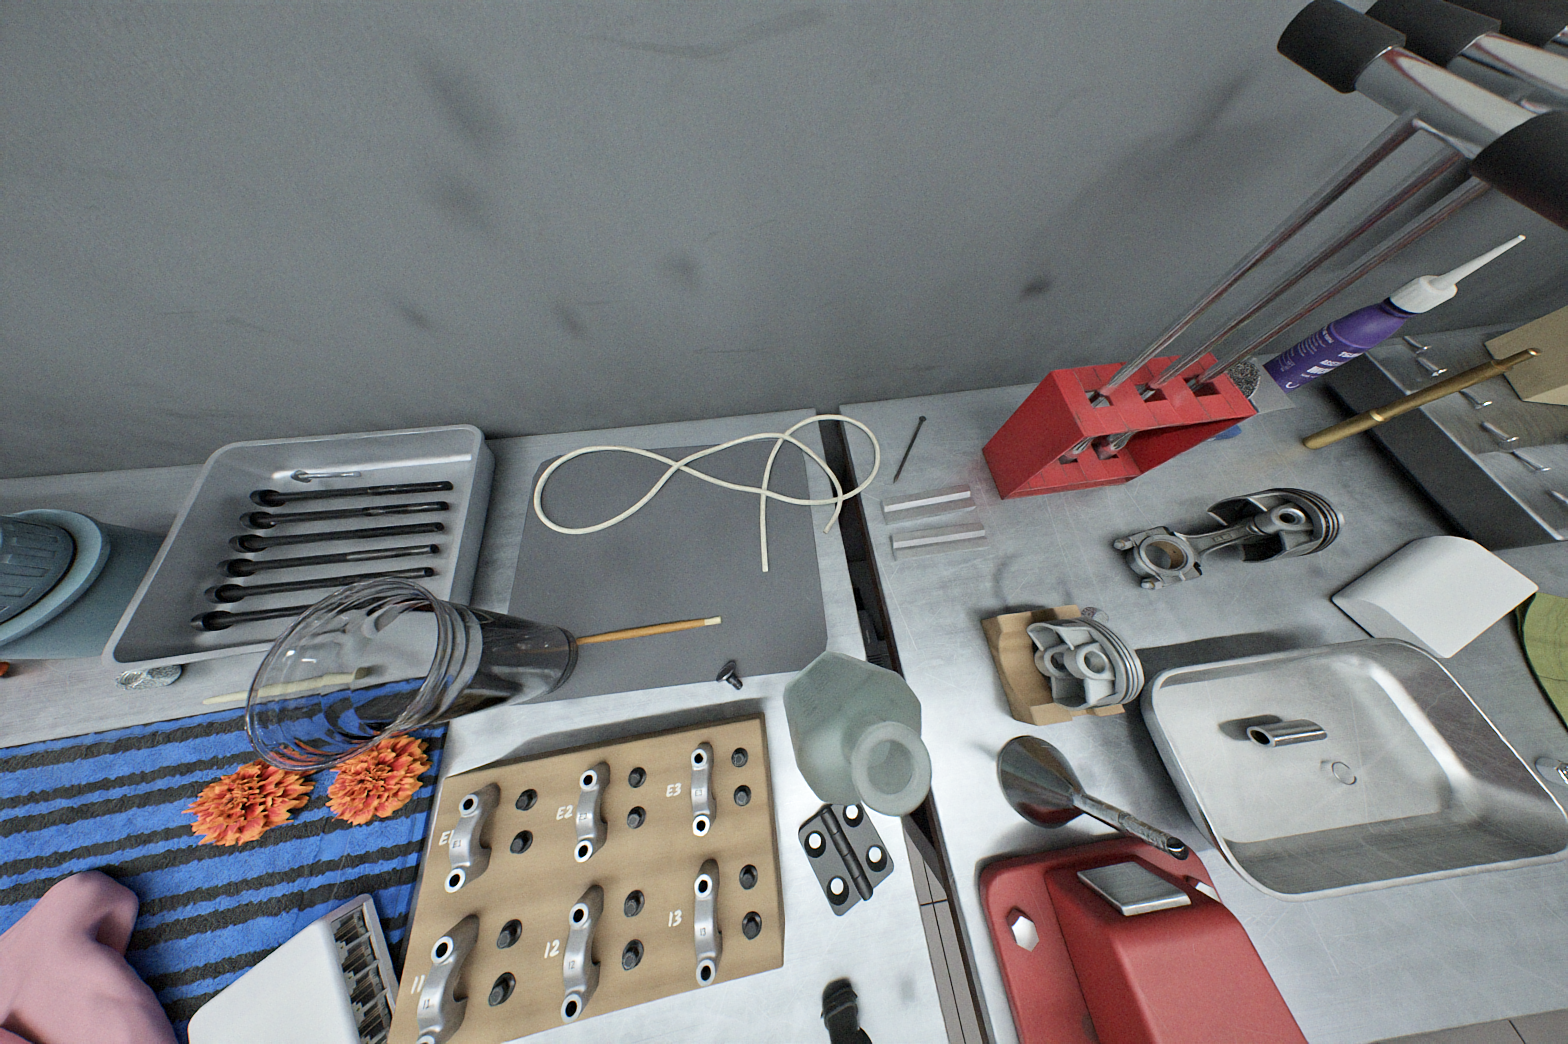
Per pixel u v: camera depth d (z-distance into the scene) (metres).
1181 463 0.394
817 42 0.177
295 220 0.210
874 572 0.362
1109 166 0.244
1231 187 0.271
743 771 0.246
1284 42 0.183
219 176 0.192
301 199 0.203
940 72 0.192
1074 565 0.348
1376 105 0.243
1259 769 0.280
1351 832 0.267
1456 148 0.144
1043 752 0.274
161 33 0.156
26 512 0.284
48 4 0.150
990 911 0.244
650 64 0.175
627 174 0.208
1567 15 0.167
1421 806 0.275
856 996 0.233
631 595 0.322
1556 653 0.328
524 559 0.331
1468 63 0.164
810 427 0.399
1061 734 0.295
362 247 0.224
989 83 0.199
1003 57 0.192
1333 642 0.329
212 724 0.279
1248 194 0.278
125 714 0.284
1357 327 0.360
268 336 0.265
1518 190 0.132
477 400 0.338
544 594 0.320
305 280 0.236
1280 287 0.216
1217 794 0.273
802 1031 0.231
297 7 0.153
